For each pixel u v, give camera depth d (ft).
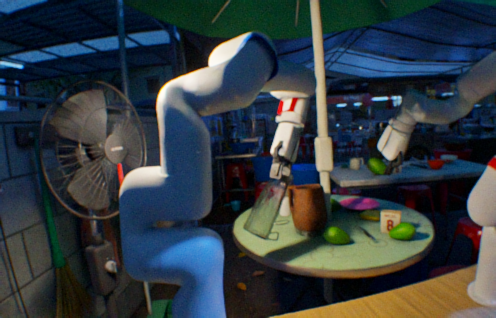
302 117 2.600
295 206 3.178
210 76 1.428
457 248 6.771
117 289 4.947
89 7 10.719
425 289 2.209
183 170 1.362
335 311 2.108
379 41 17.942
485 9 10.125
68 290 3.434
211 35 5.274
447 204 7.262
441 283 2.250
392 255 2.494
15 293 2.788
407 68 23.504
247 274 6.765
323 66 3.323
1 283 2.612
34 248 3.188
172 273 1.346
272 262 2.649
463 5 10.639
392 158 2.941
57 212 3.680
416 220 3.265
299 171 8.555
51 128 3.589
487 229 1.893
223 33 5.291
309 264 2.508
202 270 1.324
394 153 2.905
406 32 15.504
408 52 18.508
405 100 2.694
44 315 3.164
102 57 17.741
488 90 1.872
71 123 2.317
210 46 13.538
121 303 5.018
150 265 1.364
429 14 12.557
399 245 2.675
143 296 5.913
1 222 2.604
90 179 2.299
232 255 7.863
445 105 2.446
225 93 1.390
